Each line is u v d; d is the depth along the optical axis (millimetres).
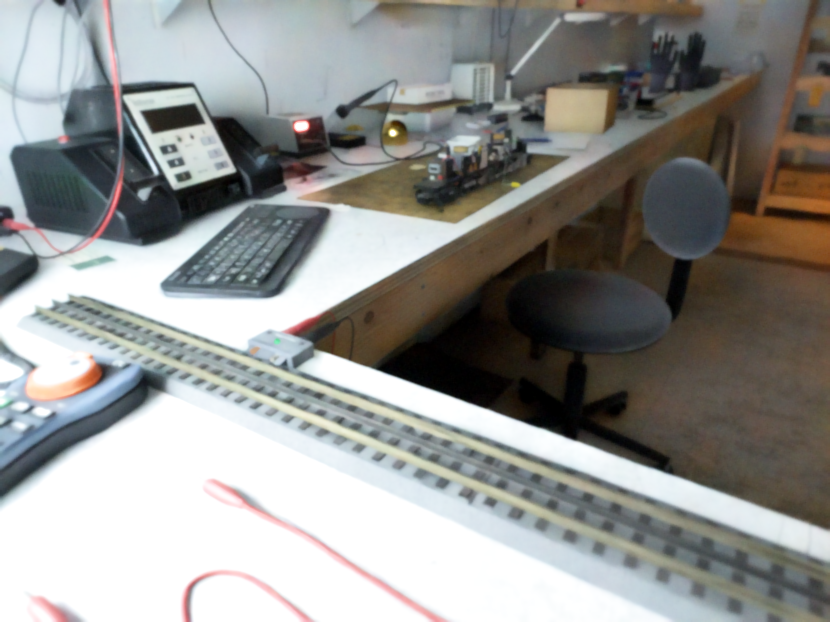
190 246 829
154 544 345
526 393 2005
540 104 2289
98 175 805
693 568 306
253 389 475
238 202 1042
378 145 1548
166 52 1206
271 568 328
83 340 559
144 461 412
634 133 1658
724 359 2279
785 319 2581
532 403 2027
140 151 859
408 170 1250
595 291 1608
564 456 410
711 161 3241
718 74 2955
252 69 1352
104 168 819
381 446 403
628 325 1425
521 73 2616
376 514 363
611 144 1508
